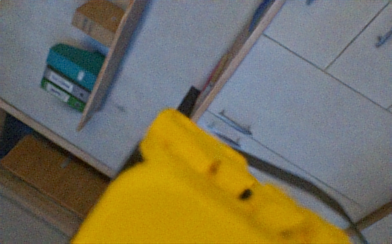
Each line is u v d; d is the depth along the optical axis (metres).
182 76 2.051
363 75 1.259
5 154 3.754
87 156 2.693
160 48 2.006
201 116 1.594
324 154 1.477
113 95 2.306
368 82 1.266
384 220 0.413
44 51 2.316
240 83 1.442
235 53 1.448
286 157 1.550
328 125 1.404
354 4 1.154
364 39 1.198
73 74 1.996
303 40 1.269
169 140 0.063
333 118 1.382
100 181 3.817
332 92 1.330
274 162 1.586
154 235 0.050
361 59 1.234
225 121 1.570
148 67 2.100
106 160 2.659
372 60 1.223
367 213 1.601
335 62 1.270
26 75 2.488
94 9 1.841
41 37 2.264
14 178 3.455
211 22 1.824
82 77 1.984
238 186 0.063
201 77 2.011
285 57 1.323
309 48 1.276
